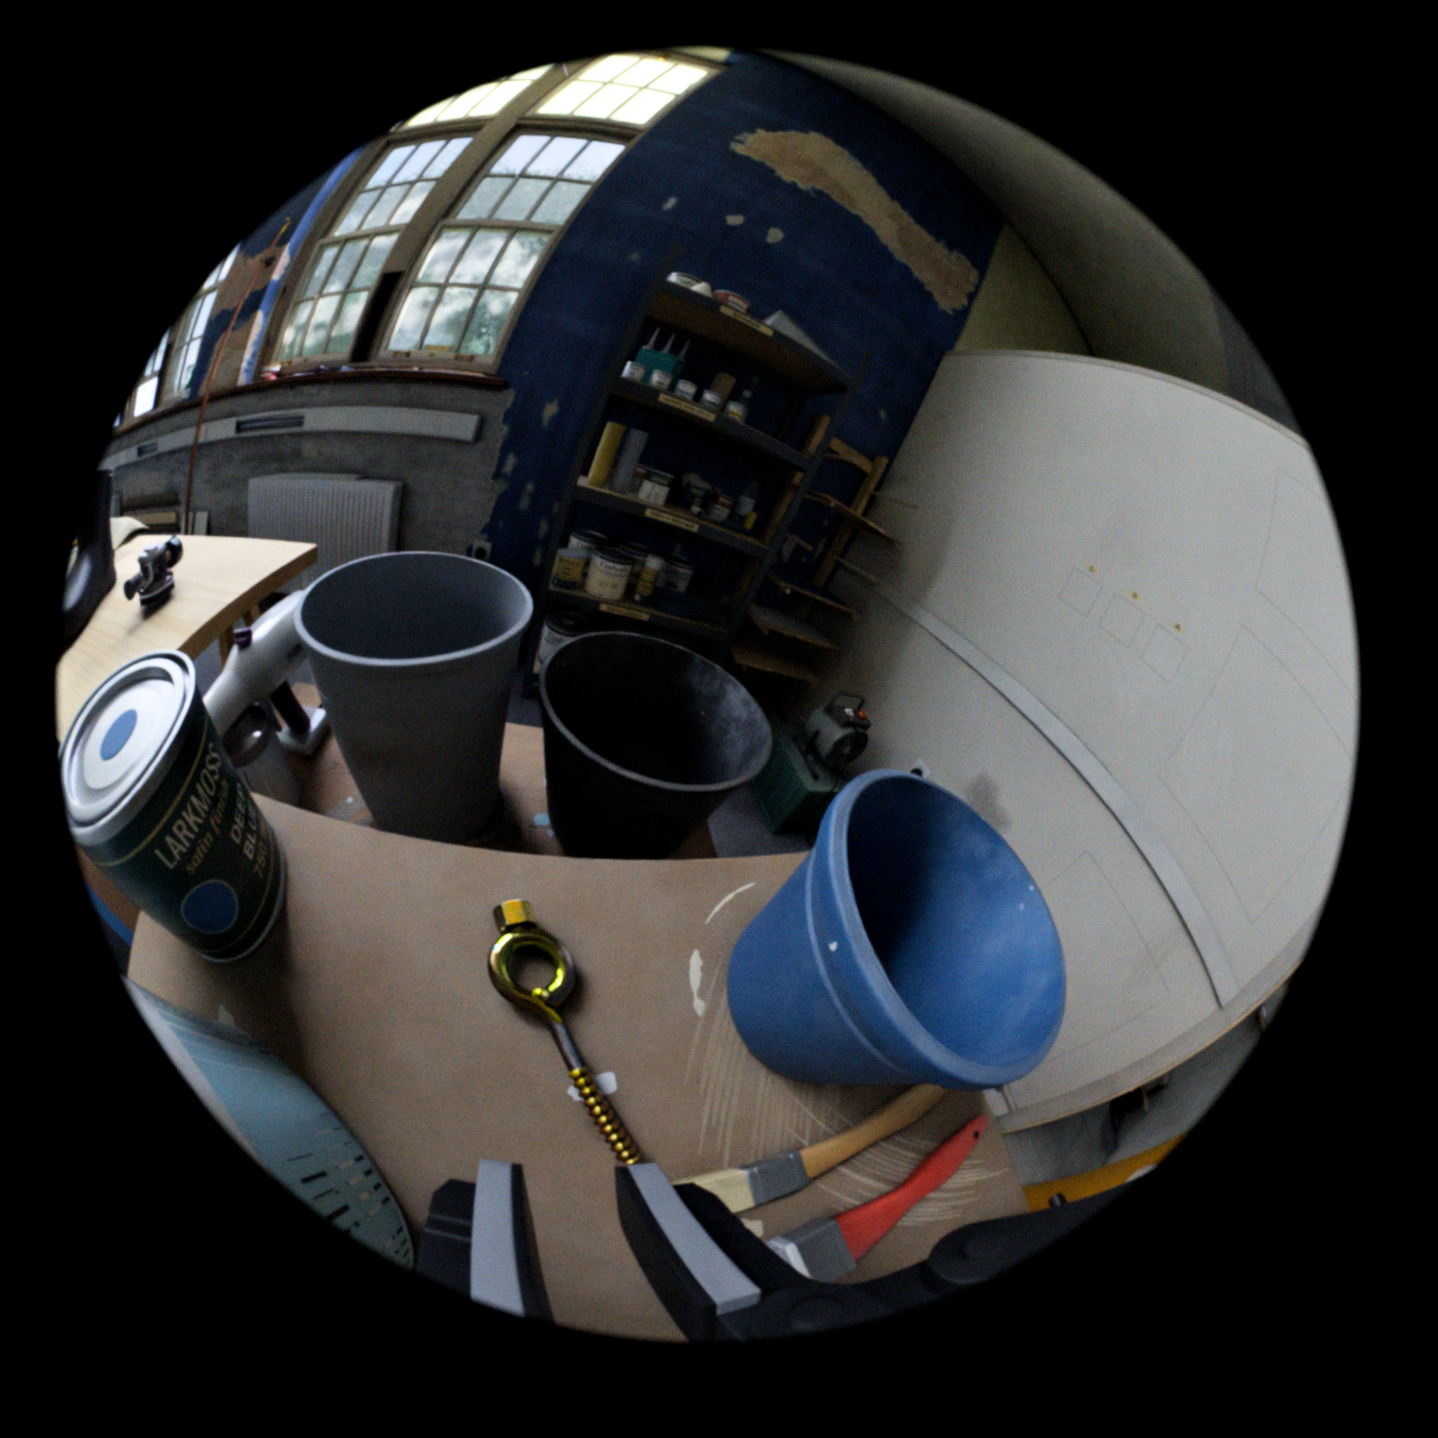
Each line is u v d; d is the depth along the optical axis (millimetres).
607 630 1486
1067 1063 338
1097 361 432
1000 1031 87
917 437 1398
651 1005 147
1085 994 435
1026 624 946
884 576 1594
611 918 182
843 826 129
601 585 1253
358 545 1051
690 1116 98
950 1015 128
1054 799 778
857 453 1464
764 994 129
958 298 890
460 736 283
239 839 60
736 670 2123
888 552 1579
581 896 186
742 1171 69
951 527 1249
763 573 1364
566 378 1034
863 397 1311
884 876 213
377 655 341
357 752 230
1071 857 673
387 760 242
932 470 1329
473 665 253
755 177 441
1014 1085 440
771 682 2285
